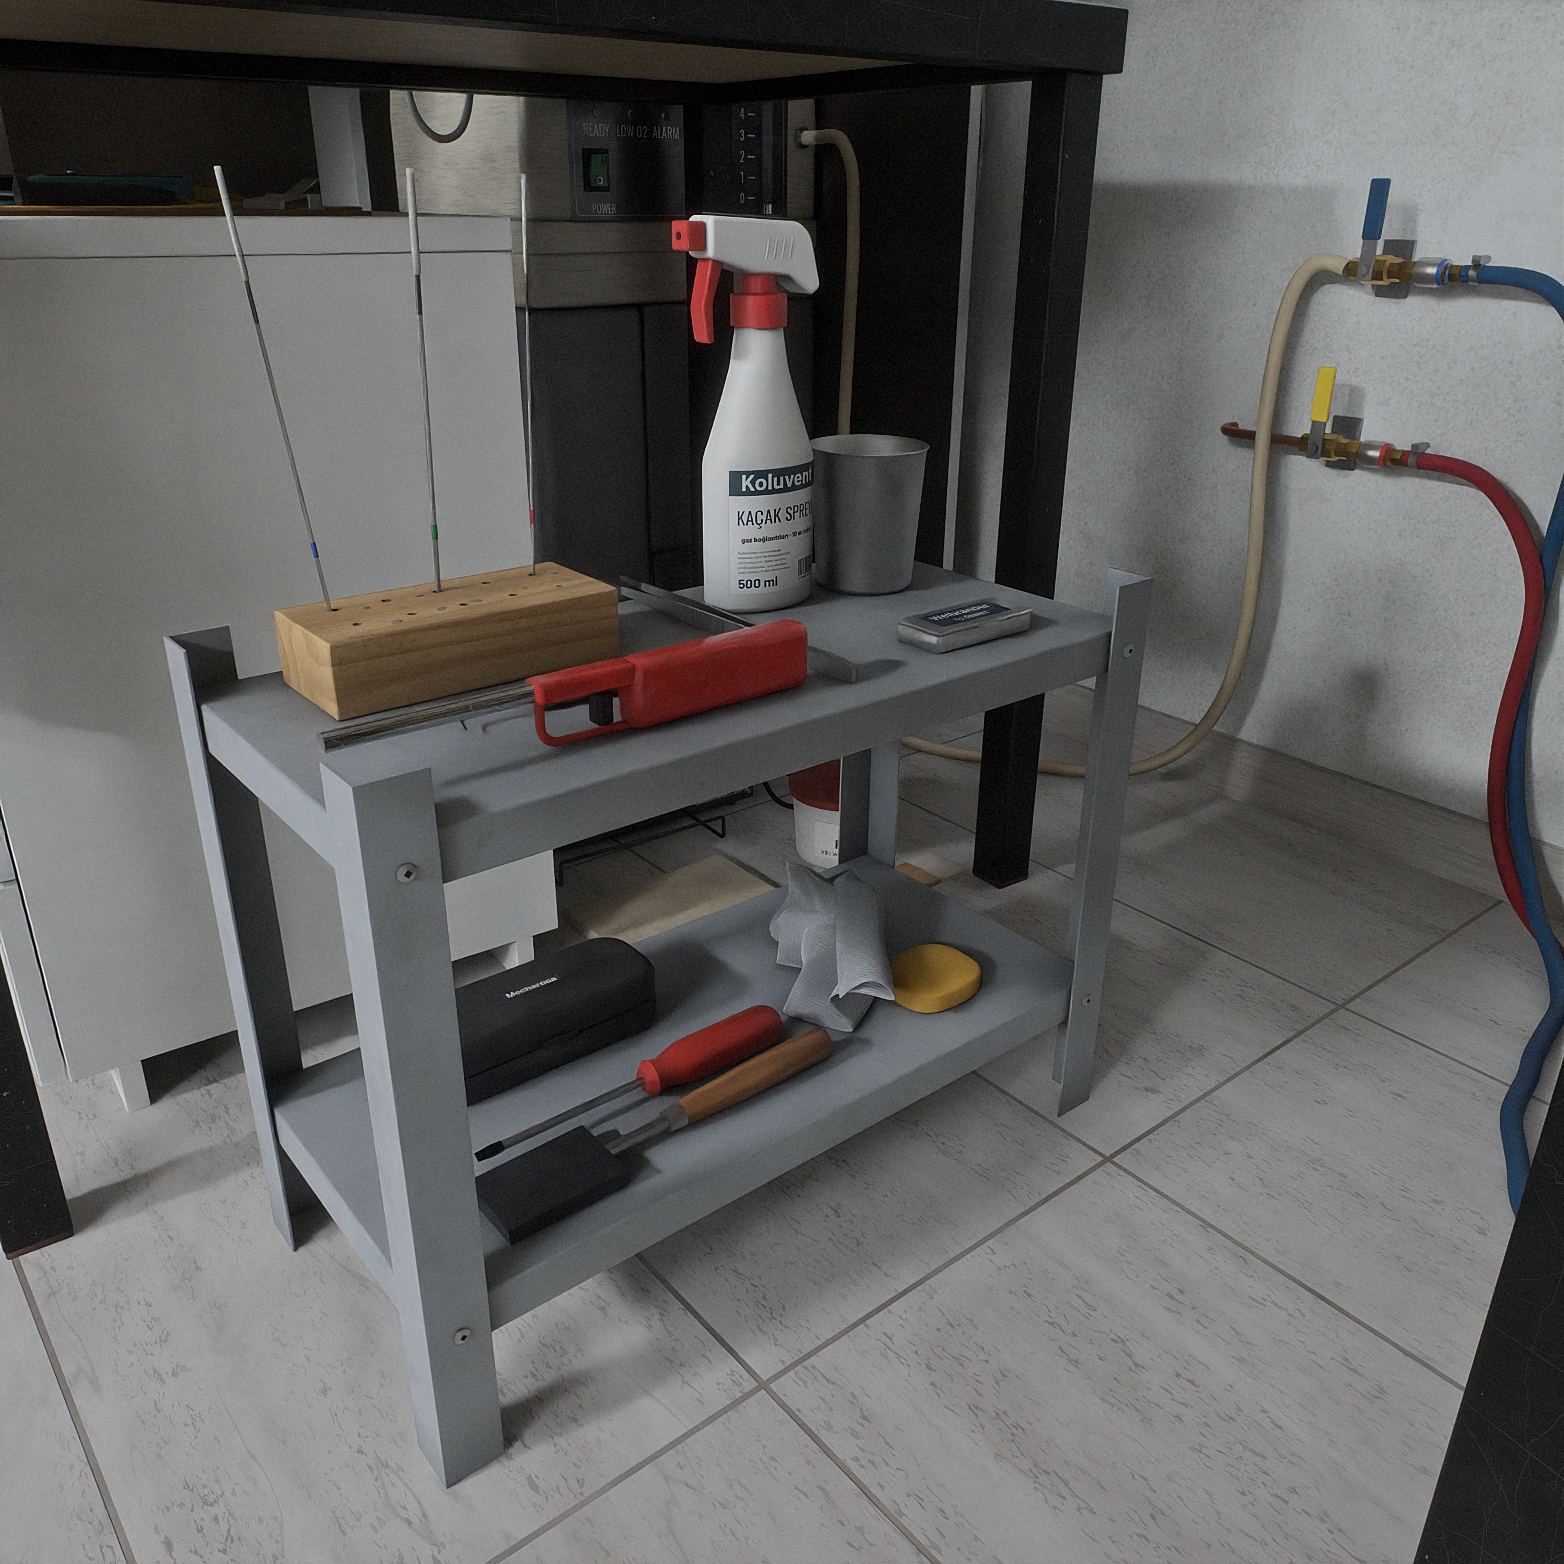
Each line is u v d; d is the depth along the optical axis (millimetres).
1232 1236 860
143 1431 718
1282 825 1426
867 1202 886
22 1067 795
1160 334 1424
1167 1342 780
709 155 1413
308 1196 872
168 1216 868
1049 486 1140
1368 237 1173
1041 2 954
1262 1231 864
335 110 1715
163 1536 662
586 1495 685
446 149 1501
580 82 1308
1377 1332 788
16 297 760
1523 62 1097
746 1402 738
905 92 1486
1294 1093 998
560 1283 698
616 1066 840
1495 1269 835
